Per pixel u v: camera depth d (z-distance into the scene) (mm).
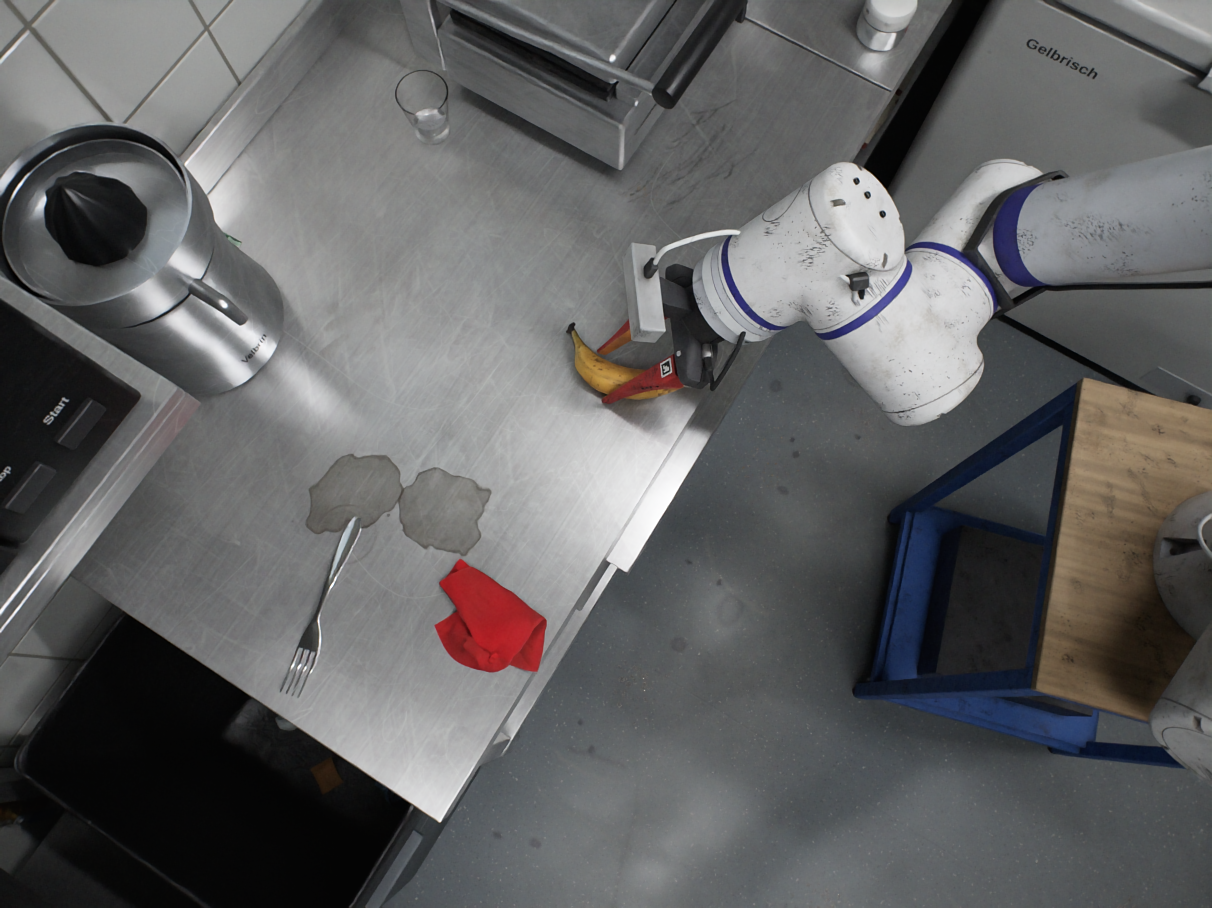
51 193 758
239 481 989
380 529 975
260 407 1011
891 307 754
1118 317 1784
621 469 995
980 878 1721
